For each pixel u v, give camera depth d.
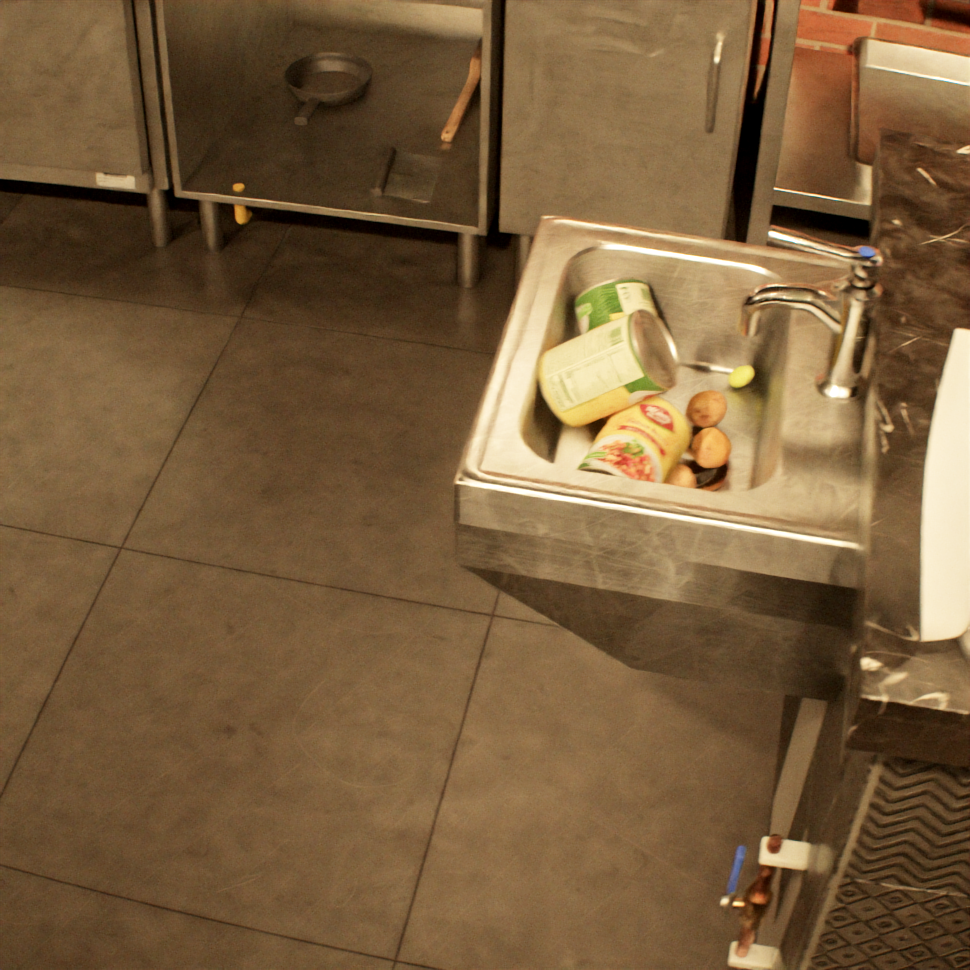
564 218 1.561
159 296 2.900
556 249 1.525
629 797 2.116
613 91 2.537
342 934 1.951
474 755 2.163
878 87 3.056
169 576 2.391
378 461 2.586
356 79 3.158
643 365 1.344
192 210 3.107
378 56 3.241
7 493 2.514
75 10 2.606
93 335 2.814
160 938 1.935
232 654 2.283
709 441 1.460
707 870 2.031
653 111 2.546
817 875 1.334
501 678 2.263
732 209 3.144
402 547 2.447
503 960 1.929
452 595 2.377
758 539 1.260
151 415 2.658
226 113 3.027
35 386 2.709
